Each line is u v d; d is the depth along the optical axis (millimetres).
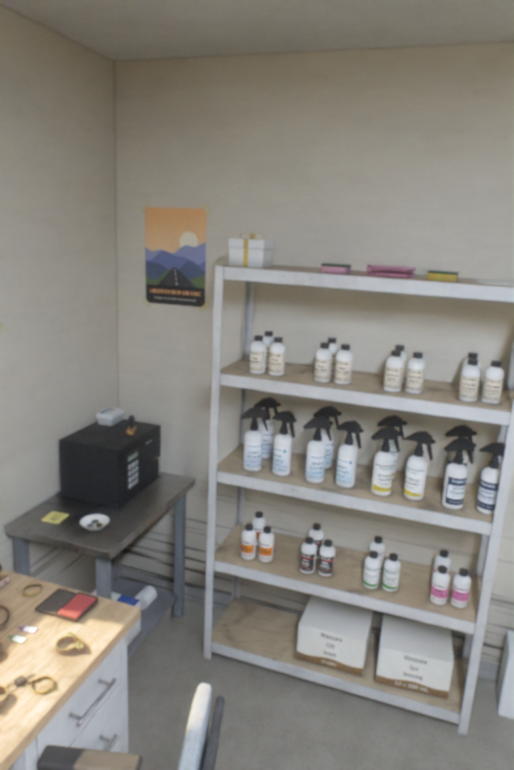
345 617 2490
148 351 2737
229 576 2872
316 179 2307
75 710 1529
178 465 2825
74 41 2228
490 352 2237
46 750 1328
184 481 2648
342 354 2140
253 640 2573
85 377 2577
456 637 2547
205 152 2432
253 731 2214
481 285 1862
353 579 2359
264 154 2353
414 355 2068
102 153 2484
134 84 2468
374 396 2058
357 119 2208
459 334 2260
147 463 2551
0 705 1351
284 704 2348
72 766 1293
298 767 2074
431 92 2105
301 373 2304
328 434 2258
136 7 1855
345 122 2224
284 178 2348
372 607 2247
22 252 2113
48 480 2425
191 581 2956
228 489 2762
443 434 2367
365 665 2457
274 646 2543
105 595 2129
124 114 2513
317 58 2206
